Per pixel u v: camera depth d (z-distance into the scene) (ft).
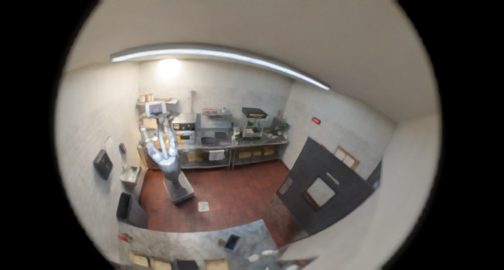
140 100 5.932
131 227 1.344
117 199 2.056
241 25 1.180
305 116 9.047
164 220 4.069
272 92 10.021
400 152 0.895
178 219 4.582
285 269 0.998
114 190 2.100
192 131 6.986
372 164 3.555
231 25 1.205
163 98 6.277
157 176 6.776
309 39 1.088
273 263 1.841
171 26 1.024
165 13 0.601
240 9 0.747
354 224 1.001
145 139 4.082
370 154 3.800
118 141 3.371
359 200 1.724
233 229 3.115
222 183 8.290
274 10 0.675
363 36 0.395
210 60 6.900
